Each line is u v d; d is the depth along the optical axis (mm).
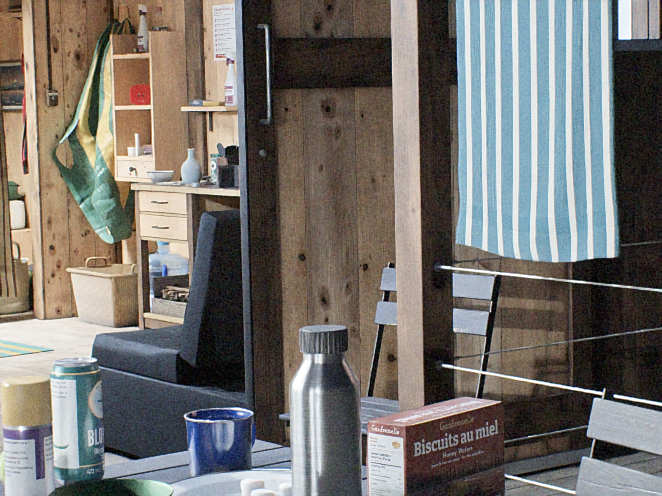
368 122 4952
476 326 4191
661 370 5794
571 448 5511
